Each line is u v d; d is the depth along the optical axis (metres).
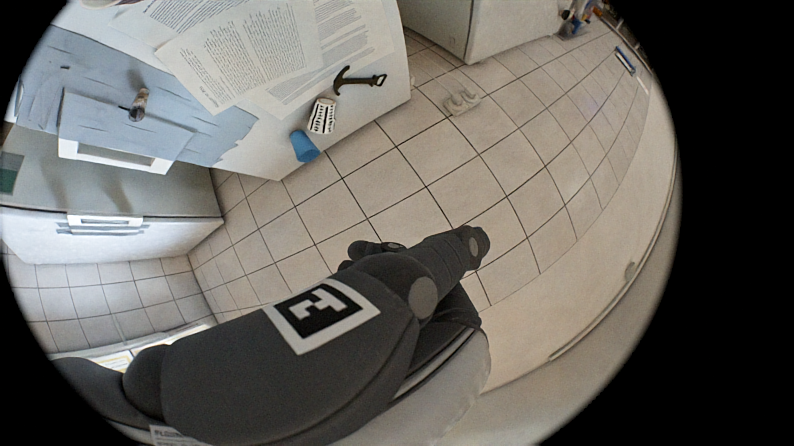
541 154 0.467
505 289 0.474
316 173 0.799
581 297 0.275
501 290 0.480
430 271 0.050
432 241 0.067
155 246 0.735
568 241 0.378
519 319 0.416
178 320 0.752
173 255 1.000
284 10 0.197
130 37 0.086
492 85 0.553
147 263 0.813
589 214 0.334
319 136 0.648
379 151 0.713
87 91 0.088
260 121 0.448
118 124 0.189
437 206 0.618
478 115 0.579
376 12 0.253
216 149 0.450
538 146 0.473
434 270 0.051
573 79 0.336
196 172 0.943
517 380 0.275
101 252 0.429
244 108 0.380
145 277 0.742
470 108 0.592
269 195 0.878
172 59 0.177
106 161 0.223
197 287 1.059
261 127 0.470
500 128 0.543
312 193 0.796
